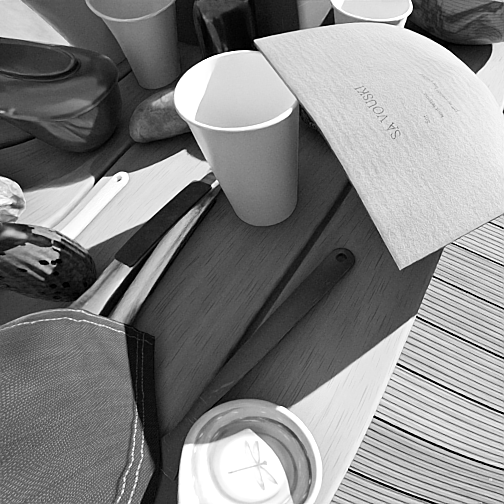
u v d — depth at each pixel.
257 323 0.318
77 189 0.350
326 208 0.373
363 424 0.270
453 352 1.042
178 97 0.248
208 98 0.290
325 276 0.320
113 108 0.360
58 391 0.205
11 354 0.202
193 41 0.493
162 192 0.361
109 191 0.346
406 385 0.979
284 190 0.320
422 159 0.237
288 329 0.287
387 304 0.323
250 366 0.265
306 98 0.251
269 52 0.276
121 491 0.216
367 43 0.299
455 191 0.231
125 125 0.406
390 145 0.239
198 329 0.293
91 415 0.215
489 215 0.228
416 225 0.220
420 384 0.985
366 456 0.872
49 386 0.202
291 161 0.300
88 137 0.346
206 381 0.272
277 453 0.243
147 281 0.304
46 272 0.243
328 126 0.240
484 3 0.442
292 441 0.247
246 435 0.246
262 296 0.315
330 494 0.238
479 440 0.917
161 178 0.370
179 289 0.310
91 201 0.337
